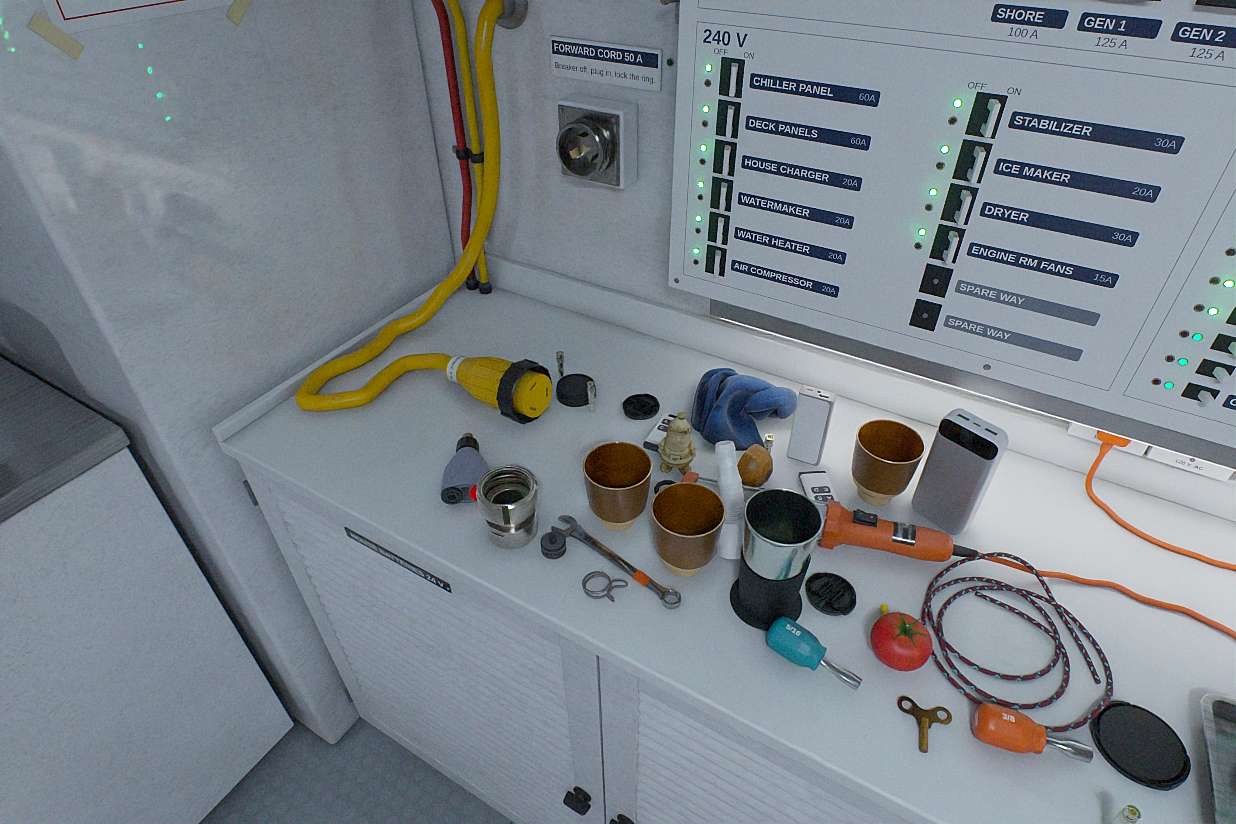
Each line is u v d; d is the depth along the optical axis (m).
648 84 0.950
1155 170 0.606
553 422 1.010
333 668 1.416
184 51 0.815
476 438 0.984
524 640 0.867
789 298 0.863
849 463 0.942
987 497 0.892
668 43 0.909
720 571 0.805
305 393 1.020
